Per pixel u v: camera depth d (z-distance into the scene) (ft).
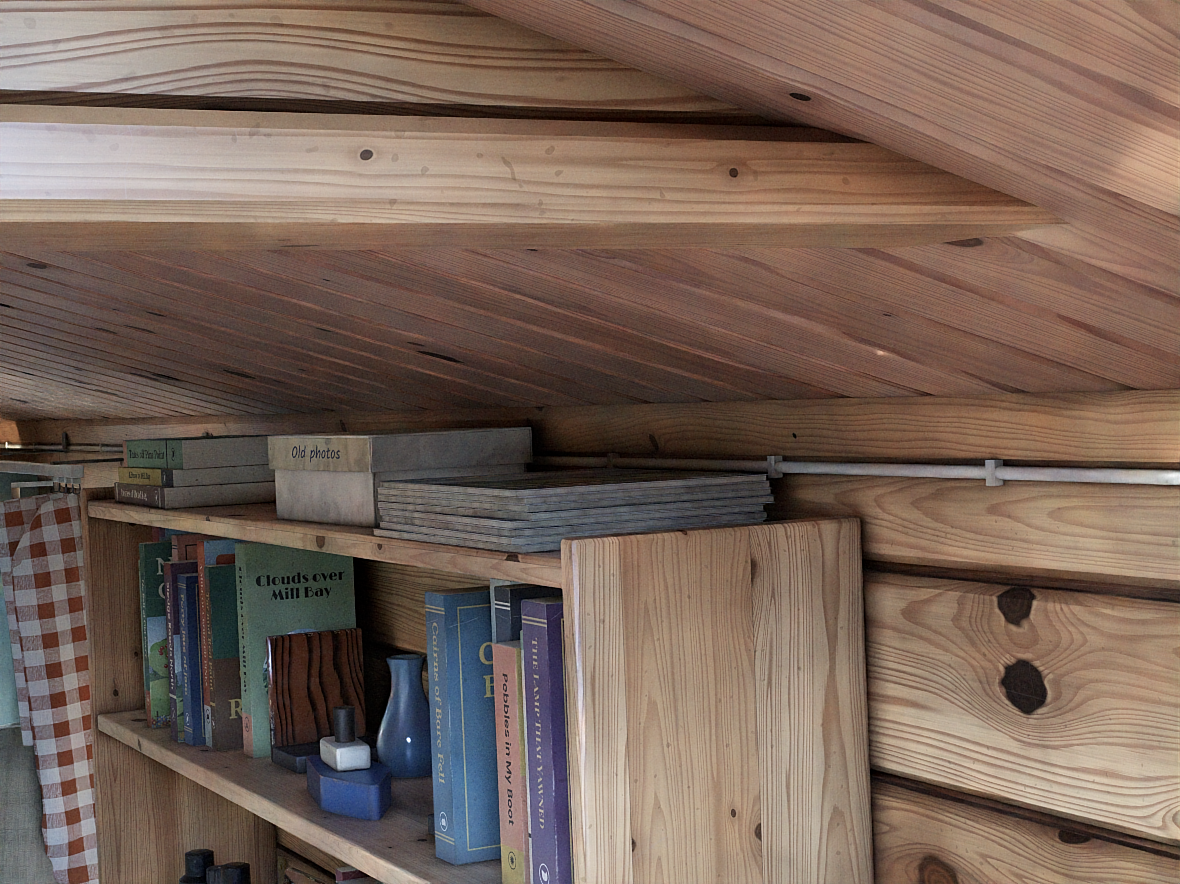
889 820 4.298
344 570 6.732
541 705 4.361
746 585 4.189
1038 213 2.476
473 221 2.137
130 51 1.999
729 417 4.701
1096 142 2.171
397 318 4.545
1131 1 1.756
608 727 4.041
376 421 6.704
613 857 4.047
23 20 1.950
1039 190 2.397
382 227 2.151
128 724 7.407
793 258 3.056
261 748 6.602
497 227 2.211
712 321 3.724
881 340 3.553
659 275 3.432
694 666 4.132
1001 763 3.955
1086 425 3.626
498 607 4.748
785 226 2.363
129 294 5.135
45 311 5.924
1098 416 3.586
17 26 1.948
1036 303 3.002
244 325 5.250
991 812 4.025
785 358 3.953
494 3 2.142
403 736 6.121
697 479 4.459
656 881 4.093
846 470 4.331
